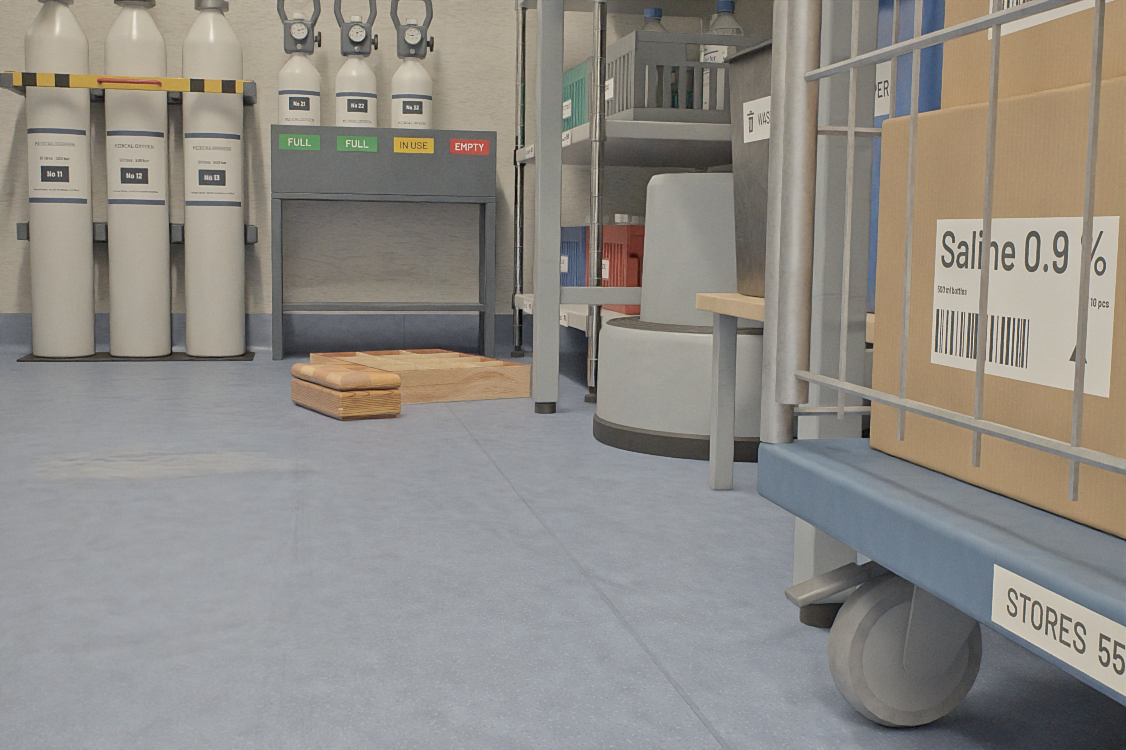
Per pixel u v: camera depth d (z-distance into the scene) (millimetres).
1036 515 656
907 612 805
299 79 3080
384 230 3338
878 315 844
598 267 2396
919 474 767
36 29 2964
